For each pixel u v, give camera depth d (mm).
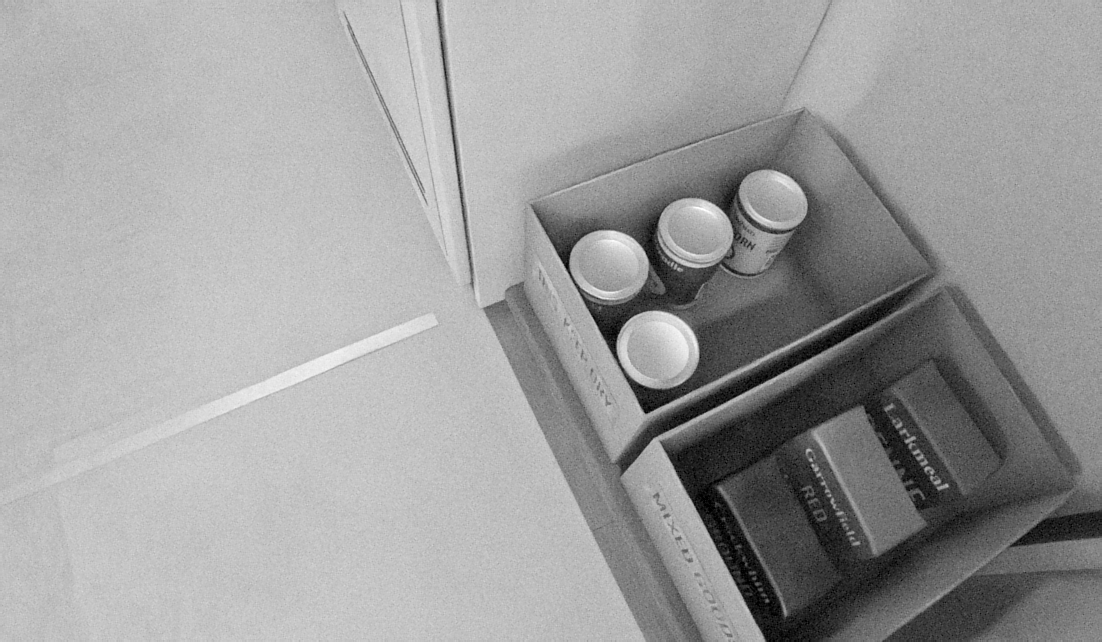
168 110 970
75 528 684
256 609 662
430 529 712
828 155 604
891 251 572
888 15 514
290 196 899
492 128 529
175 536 690
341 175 917
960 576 423
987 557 427
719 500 460
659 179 607
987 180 488
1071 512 514
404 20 428
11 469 709
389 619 667
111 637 635
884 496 451
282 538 698
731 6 516
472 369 797
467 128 515
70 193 894
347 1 733
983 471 460
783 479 456
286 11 1077
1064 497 448
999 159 468
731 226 609
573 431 640
